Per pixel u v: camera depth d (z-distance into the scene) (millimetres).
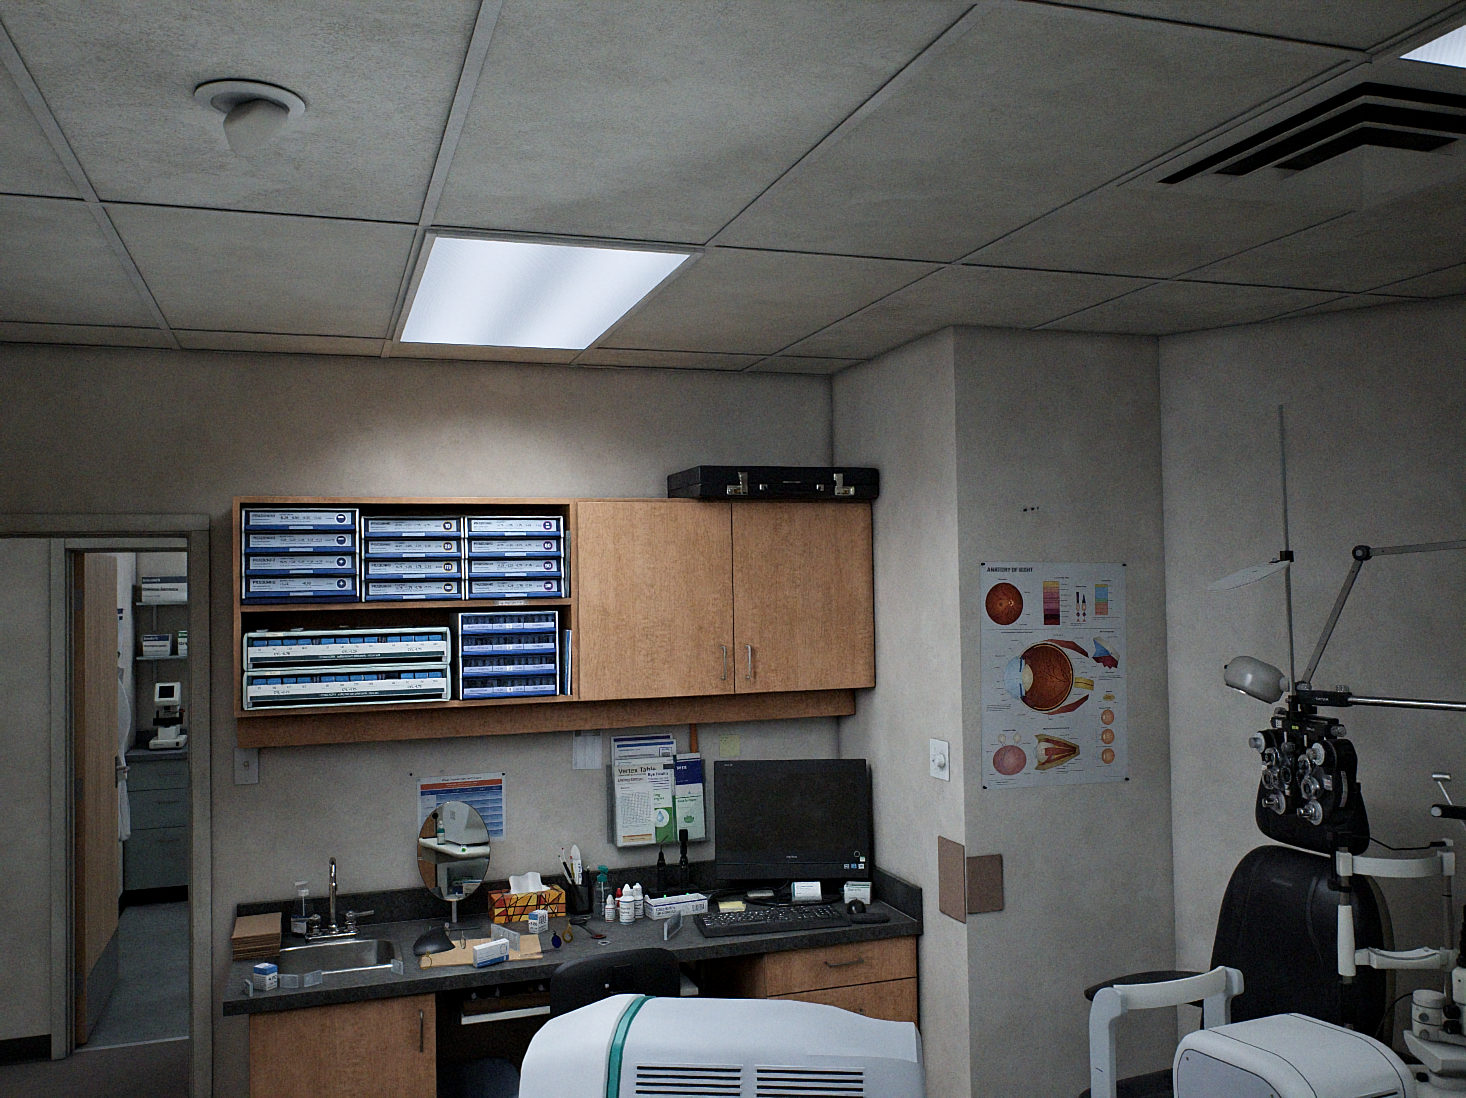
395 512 4005
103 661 5640
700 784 4277
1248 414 3716
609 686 3881
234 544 3566
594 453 4227
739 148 2137
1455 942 3361
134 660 7887
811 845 4148
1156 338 3886
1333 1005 2957
